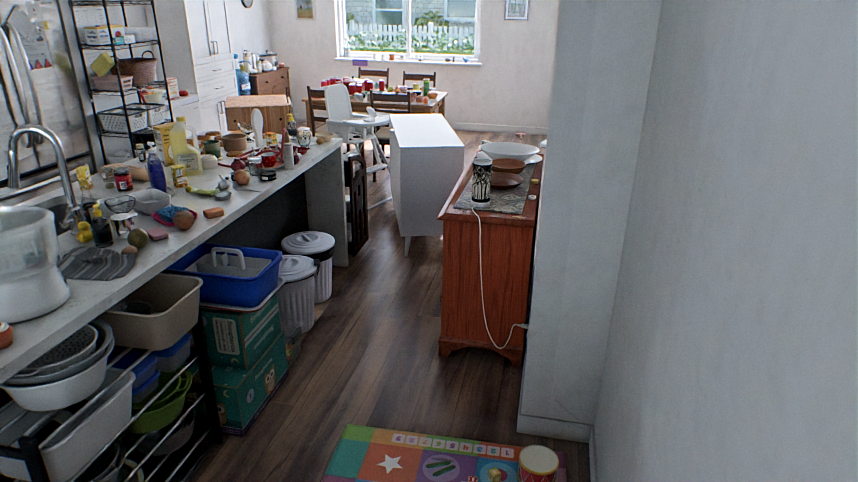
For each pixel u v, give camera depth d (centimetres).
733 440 85.8
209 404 248.9
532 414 262.4
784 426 69.5
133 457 249.6
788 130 76.8
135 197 265.2
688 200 127.1
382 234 476.5
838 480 56.6
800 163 72.2
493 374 306.4
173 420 225.3
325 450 254.9
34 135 380.3
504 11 754.4
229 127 517.1
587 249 226.3
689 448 108.0
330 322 351.4
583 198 218.7
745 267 87.9
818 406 61.9
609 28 194.2
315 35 816.6
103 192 281.7
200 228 242.1
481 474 242.5
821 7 70.6
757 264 83.2
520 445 259.2
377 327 347.0
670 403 125.5
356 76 827.6
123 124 431.1
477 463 248.1
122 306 213.9
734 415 86.4
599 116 205.9
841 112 63.1
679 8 157.9
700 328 108.4
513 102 797.4
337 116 534.7
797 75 75.7
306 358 317.3
